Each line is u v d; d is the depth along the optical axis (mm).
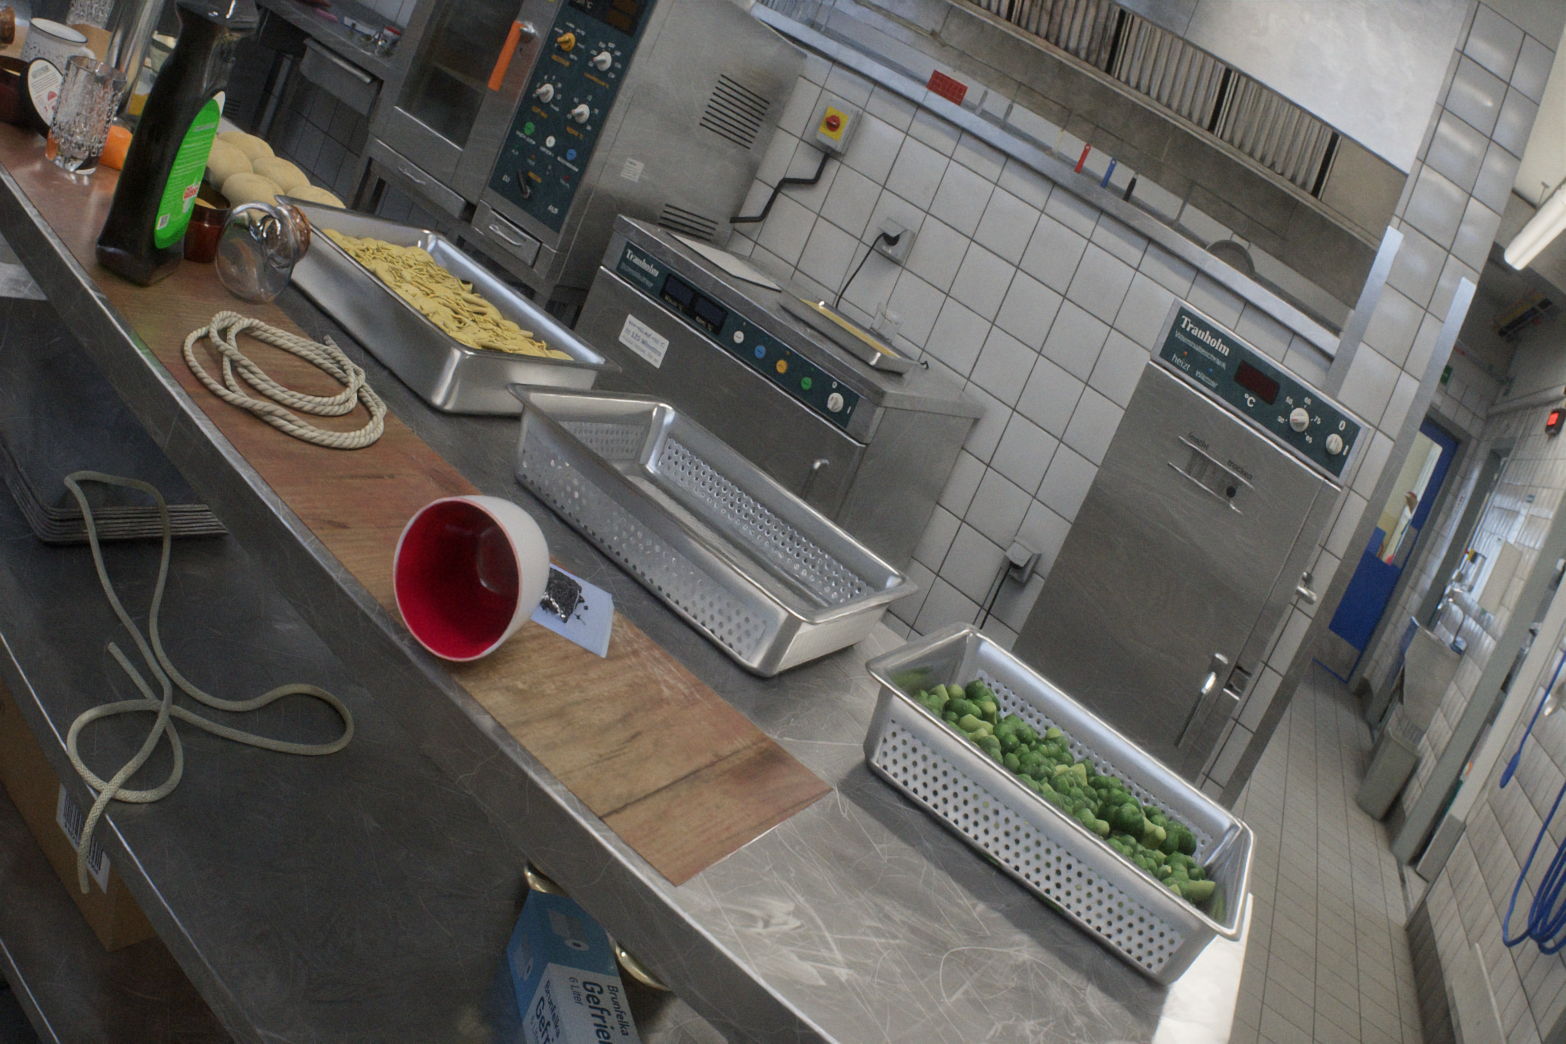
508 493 970
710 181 3311
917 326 3371
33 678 955
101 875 1105
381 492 836
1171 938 757
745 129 3337
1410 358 2733
